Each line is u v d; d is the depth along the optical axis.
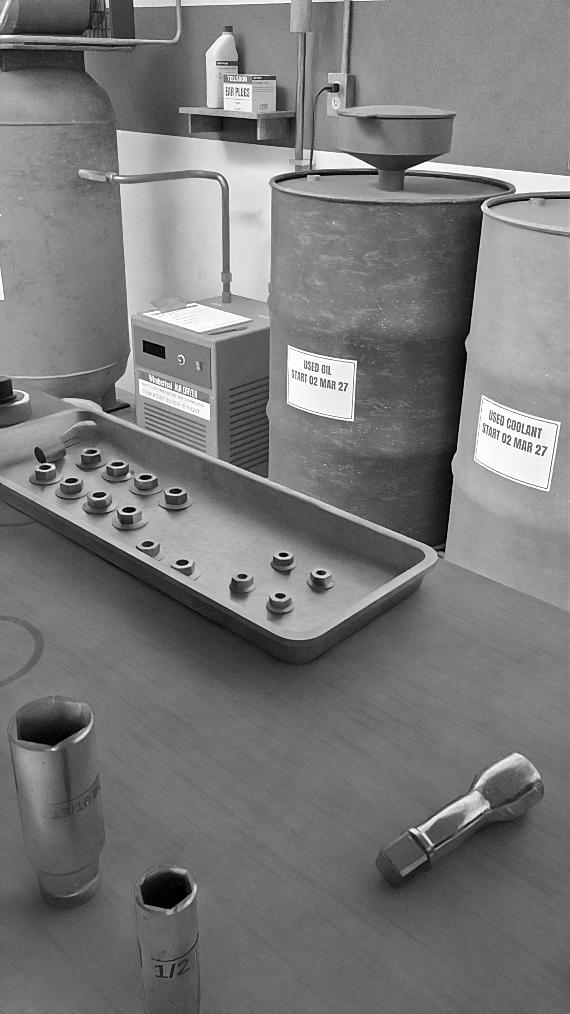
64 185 2.876
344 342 2.081
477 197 1.958
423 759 0.401
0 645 0.473
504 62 2.290
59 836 0.308
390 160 2.061
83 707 0.310
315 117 2.741
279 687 0.445
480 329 1.874
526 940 0.320
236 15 2.823
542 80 2.239
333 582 0.525
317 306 2.081
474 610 0.511
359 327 2.050
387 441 2.167
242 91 2.722
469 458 1.984
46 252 2.934
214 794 0.380
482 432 1.912
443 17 2.363
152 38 3.101
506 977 0.307
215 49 2.779
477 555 2.011
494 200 1.943
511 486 1.876
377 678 0.453
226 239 2.946
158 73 3.135
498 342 1.812
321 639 0.445
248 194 3.028
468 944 0.318
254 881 0.341
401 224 1.941
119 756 0.400
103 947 0.314
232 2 2.818
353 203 1.942
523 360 1.764
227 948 0.315
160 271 3.464
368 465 2.198
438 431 2.186
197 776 0.389
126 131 3.342
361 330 2.049
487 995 0.301
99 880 0.336
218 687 0.444
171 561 0.546
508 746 0.410
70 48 2.742
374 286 2.005
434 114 2.005
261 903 0.332
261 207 3.007
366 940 0.319
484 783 0.362
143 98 3.225
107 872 0.343
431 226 1.948
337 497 2.259
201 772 0.392
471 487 1.982
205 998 0.298
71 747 0.294
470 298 2.071
